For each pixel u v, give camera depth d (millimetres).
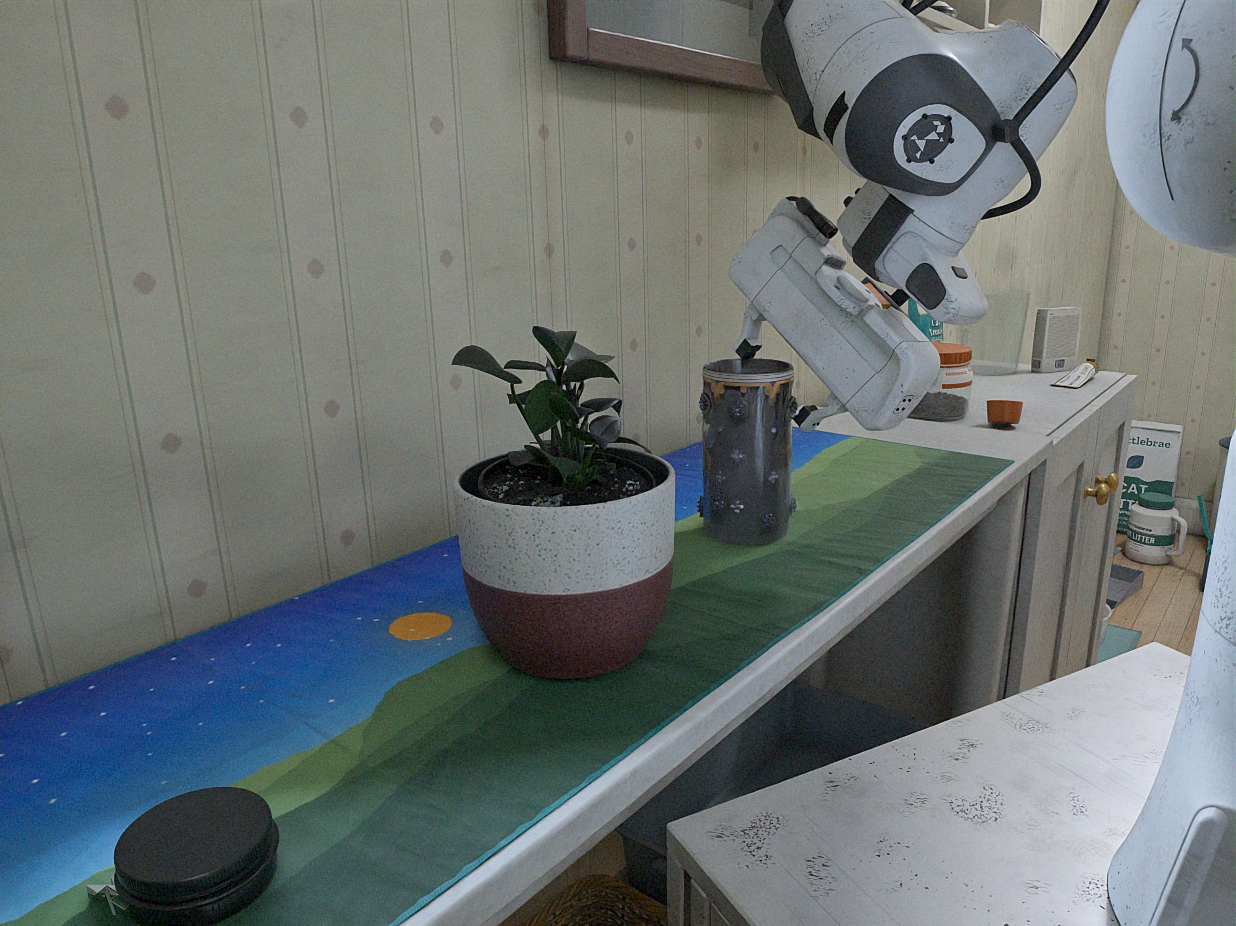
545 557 500
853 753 1237
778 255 733
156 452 602
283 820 426
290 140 640
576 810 431
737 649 582
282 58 625
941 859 416
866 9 568
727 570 710
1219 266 2693
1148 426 2817
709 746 604
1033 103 546
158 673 569
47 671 568
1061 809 448
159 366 594
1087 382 1502
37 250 526
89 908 367
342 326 700
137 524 599
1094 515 1438
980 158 573
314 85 648
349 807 435
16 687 555
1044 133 587
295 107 639
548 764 466
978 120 548
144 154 564
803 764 1227
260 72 614
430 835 414
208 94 589
